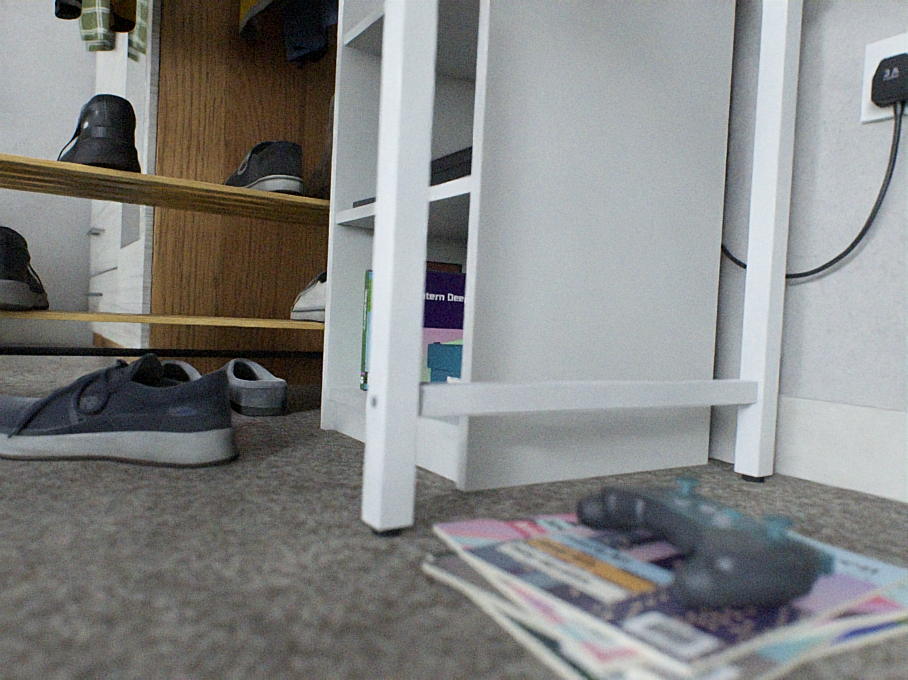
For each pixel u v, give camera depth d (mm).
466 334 656
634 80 746
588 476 739
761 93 755
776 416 810
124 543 466
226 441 711
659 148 773
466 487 653
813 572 367
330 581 418
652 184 770
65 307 2538
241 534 497
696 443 836
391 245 491
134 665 310
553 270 697
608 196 734
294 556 457
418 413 515
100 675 300
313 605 382
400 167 491
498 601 379
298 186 1060
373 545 487
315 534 505
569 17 692
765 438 751
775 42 742
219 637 340
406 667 320
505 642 349
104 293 2010
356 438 899
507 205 662
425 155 502
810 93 801
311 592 400
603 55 719
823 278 782
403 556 468
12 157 857
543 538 463
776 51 741
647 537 476
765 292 744
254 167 1096
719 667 314
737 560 350
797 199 811
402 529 527
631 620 339
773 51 744
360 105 963
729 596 347
